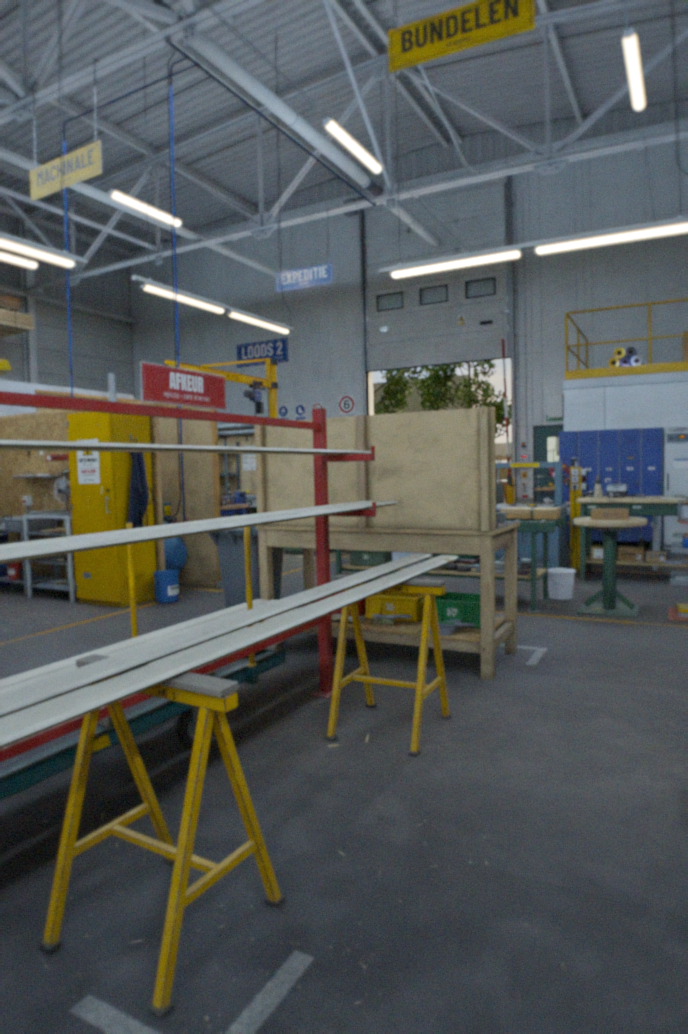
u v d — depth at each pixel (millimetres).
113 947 1671
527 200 12882
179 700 1633
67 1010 1456
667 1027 1363
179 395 2545
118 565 6097
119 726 1868
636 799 2373
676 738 2893
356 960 1617
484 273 13357
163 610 5990
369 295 14638
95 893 1901
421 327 14107
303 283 11360
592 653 4275
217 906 1841
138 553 6320
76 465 6232
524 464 7566
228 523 2429
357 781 2600
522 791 2474
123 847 2149
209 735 1587
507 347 13252
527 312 13067
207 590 6971
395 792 2500
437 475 3895
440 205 13686
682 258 11643
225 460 10629
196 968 1597
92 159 6782
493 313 13335
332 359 15286
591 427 10139
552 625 5065
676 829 2158
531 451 13248
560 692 3557
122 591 6141
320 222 15162
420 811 2352
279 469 4434
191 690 1594
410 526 4004
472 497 3802
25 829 2259
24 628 5361
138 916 1798
